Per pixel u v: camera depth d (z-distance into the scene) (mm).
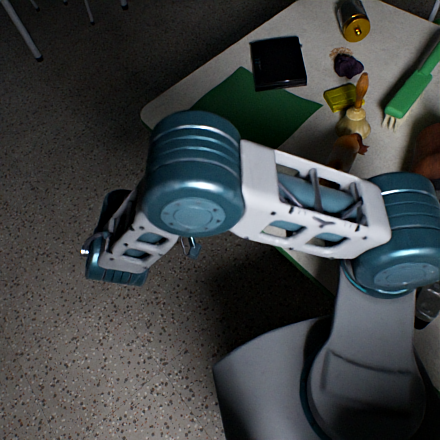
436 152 735
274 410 546
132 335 1434
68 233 1709
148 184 342
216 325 1406
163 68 2181
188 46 2247
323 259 789
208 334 1394
